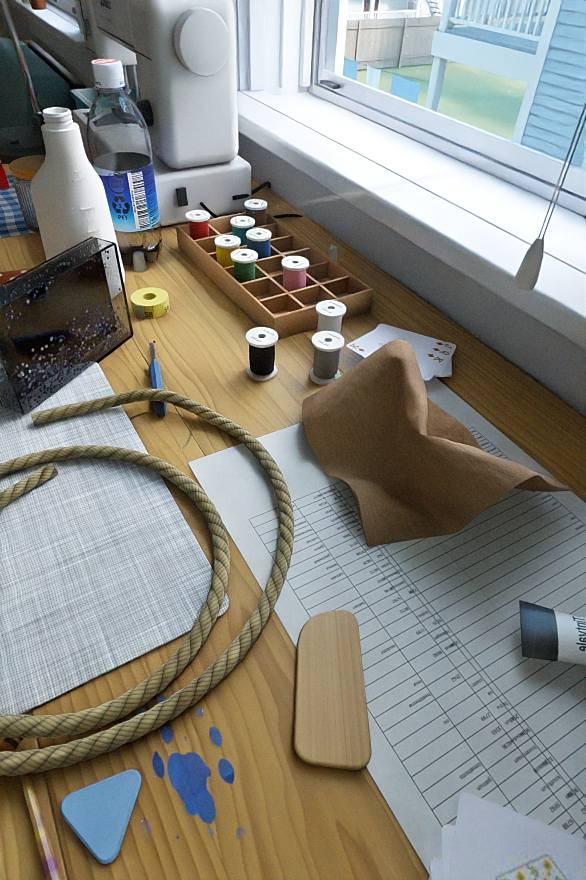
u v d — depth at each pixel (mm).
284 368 582
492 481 382
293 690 344
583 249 564
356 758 312
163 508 440
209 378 566
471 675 353
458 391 564
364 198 671
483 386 571
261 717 332
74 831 285
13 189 905
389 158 750
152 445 494
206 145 769
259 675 350
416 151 814
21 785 302
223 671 341
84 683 341
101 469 467
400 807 300
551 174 682
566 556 422
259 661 356
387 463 474
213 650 360
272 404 540
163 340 612
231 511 442
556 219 648
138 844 285
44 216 595
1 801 297
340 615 374
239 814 296
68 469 466
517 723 333
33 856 280
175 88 706
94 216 600
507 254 549
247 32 938
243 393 550
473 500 399
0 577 391
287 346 611
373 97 910
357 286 670
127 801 294
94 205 596
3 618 369
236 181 822
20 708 328
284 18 946
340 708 331
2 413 514
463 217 613
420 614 383
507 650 366
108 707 321
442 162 782
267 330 553
